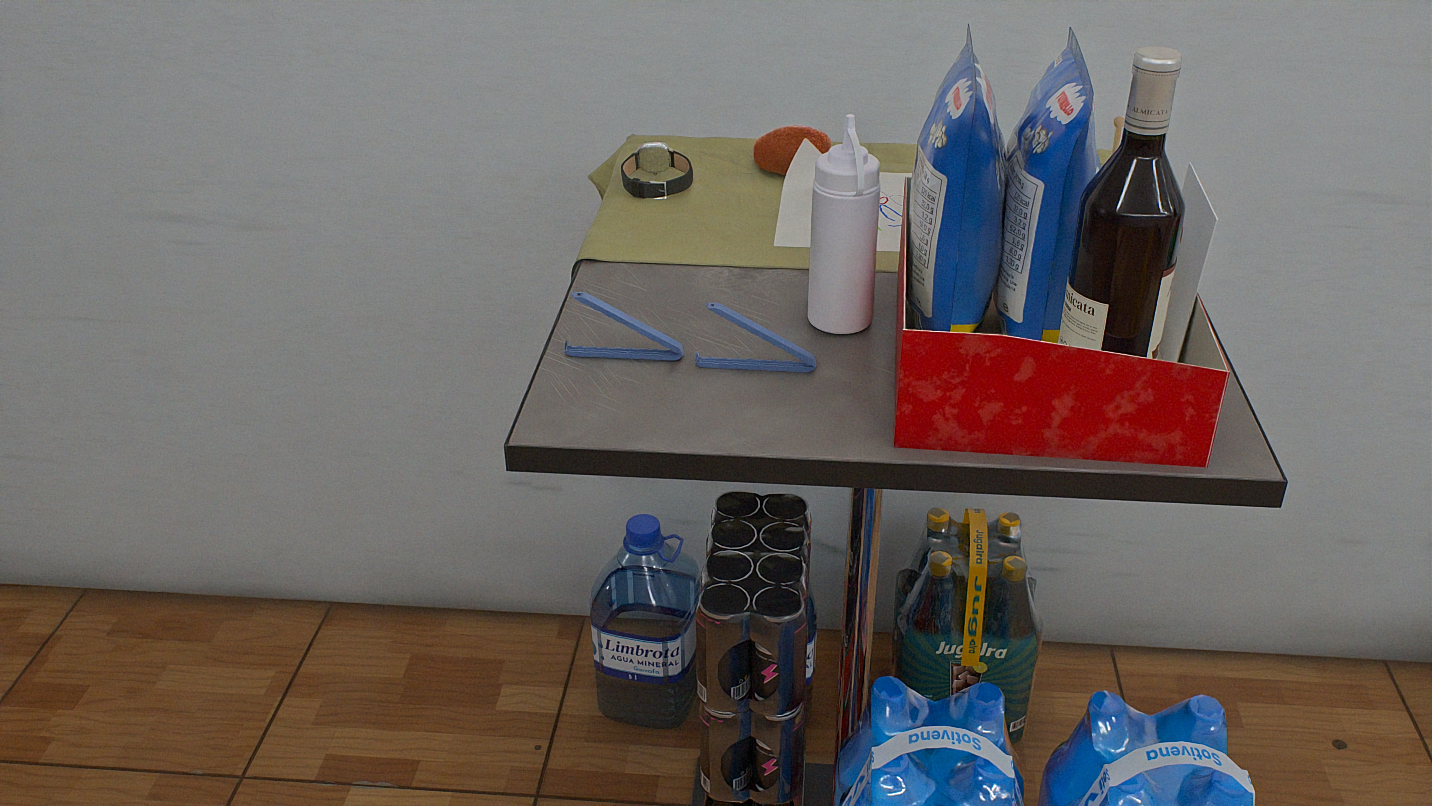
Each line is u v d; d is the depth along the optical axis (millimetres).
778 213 1413
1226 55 1689
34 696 2120
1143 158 921
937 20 1695
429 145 1844
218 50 1795
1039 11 1679
